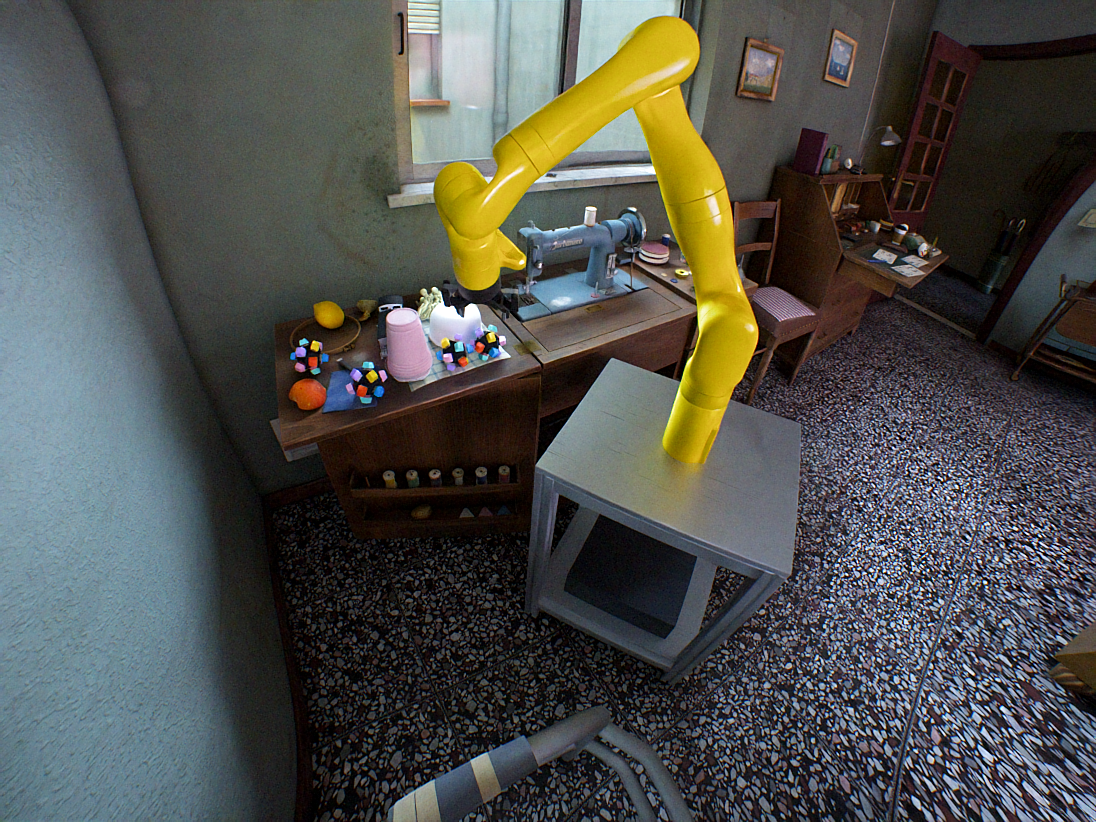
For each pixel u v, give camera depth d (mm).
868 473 1575
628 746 363
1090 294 1889
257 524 1105
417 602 1101
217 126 784
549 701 887
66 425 394
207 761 458
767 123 1802
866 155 2591
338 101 908
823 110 2024
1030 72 2916
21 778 304
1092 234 1969
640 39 457
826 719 812
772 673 927
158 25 626
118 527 434
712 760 753
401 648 974
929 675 885
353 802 662
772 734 792
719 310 624
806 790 710
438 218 1191
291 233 987
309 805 645
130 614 405
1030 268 2233
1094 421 1842
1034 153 3007
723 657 984
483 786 259
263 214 928
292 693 769
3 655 297
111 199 619
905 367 2287
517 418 998
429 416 955
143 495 523
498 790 261
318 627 981
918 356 2403
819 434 1793
